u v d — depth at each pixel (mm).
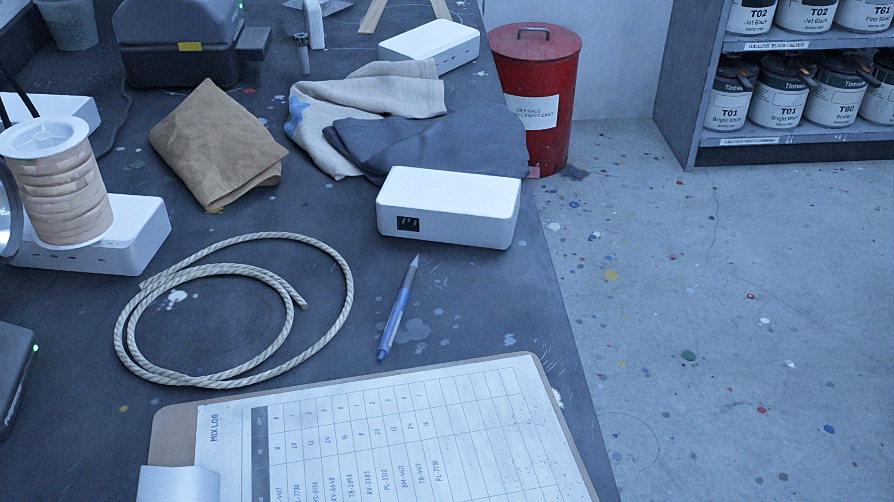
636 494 1564
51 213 661
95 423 576
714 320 1980
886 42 2317
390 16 1251
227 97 907
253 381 603
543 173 2525
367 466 539
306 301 687
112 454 553
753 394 1778
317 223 784
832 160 2610
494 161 850
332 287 702
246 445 554
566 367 621
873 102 2530
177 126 877
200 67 1011
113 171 866
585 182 2515
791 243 2245
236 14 1041
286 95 1020
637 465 1620
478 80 1055
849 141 2531
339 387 599
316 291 698
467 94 1021
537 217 791
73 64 1102
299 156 892
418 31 1090
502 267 725
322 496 520
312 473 535
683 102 2544
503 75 2337
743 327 1959
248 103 1001
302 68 1063
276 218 791
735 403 1756
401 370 615
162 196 825
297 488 525
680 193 2460
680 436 1681
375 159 831
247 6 1291
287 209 804
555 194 2458
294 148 907
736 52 2403
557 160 2527
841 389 1790
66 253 704
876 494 1562
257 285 705
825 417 1723
